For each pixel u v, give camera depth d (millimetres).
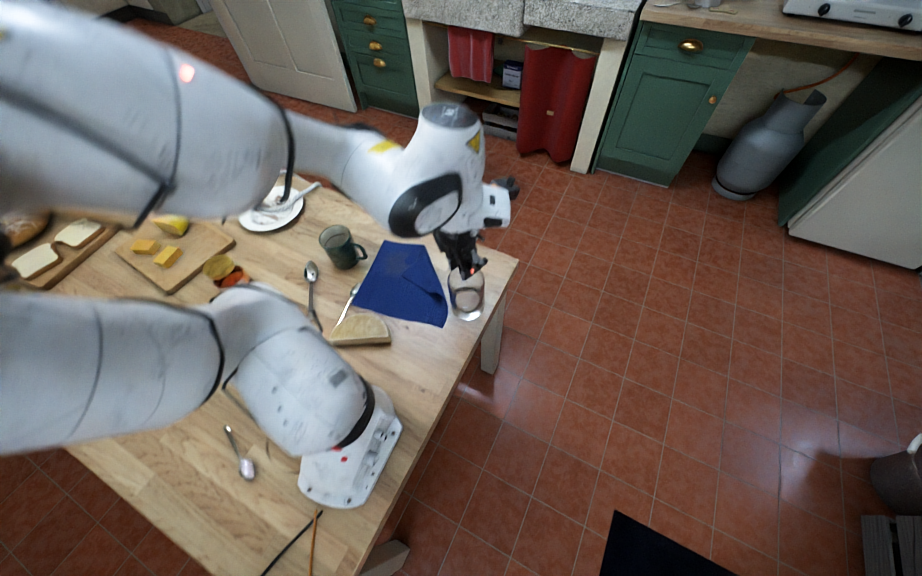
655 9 1483
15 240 958
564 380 1514
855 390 1450
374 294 886
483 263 615
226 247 975
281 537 611
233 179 237
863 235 1705
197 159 214
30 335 220
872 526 1166
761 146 1798
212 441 704
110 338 253
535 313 1701
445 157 412
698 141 2306
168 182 201
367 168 421
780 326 1621
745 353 1554
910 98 1357
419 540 1218
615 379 1509
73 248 980
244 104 237
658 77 1691
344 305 872
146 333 275
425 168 406
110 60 179
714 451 1342
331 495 635
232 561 595
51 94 162
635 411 1433
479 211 522
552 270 1841
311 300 868
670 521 1225
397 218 410
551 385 1504
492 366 1452
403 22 2067
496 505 1268
